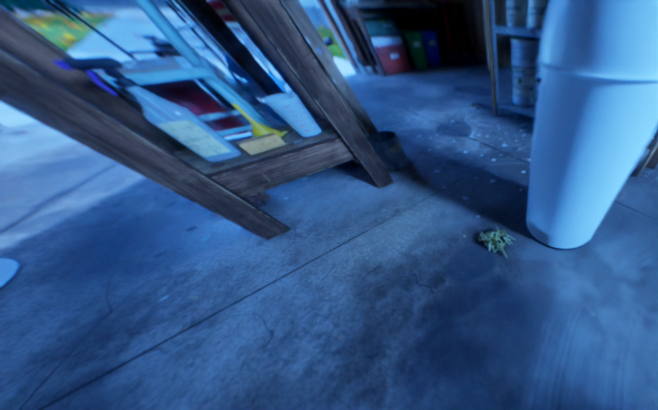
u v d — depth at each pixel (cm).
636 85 32.0
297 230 80.4
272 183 71.5
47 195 91.8
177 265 69.1
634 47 28.3
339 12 218.0
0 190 93.6
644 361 52.7
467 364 51.6
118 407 45.2
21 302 60.1
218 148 63.0
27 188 94.8
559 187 52.6
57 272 66.7
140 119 61.6
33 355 51.4
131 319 57.4
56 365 50.1
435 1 274.2
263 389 47.7
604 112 35.7
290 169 73.1
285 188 98.0
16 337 54.0
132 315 58.1
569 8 29.5
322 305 60.9
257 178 68.2
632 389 48.8
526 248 76.4
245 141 65.9
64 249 72.7
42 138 127.3
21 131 131.3
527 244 77.6
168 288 63.7
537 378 49.9
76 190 94.4
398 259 72.2
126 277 65.9
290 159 71.7
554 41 33.2
